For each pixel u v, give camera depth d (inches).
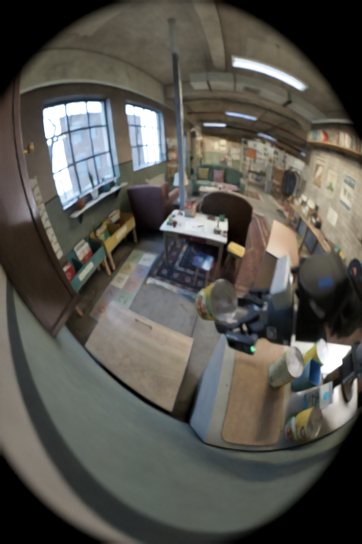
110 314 41.47
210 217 70.66
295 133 111.38
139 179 108.53
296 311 5.46
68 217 56.43
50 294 8.29
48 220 45.04
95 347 34.00
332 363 7.06
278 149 202.28
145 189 81.25
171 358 31.81
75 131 45.17
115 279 77.55
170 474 2.21
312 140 34.97
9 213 3.69
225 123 209.87
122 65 40.94
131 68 48.59
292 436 4.63
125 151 82.93
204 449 6.41
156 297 67.17
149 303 65.14
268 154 231.50
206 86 62.88
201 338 51.69
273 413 7.99
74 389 4.27
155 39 22.98
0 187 2.36
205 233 60.84
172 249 91.80
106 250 73.26
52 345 6.59
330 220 38.57
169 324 57.19
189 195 171.88
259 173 206.16
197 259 62.53
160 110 104.45
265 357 12.40
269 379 10.37
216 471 2.86
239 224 69.92
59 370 4.45
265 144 216.51
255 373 11.59
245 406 9.63
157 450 3.87
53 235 49.70
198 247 91.11
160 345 34.28
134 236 98.79
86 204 63.85
